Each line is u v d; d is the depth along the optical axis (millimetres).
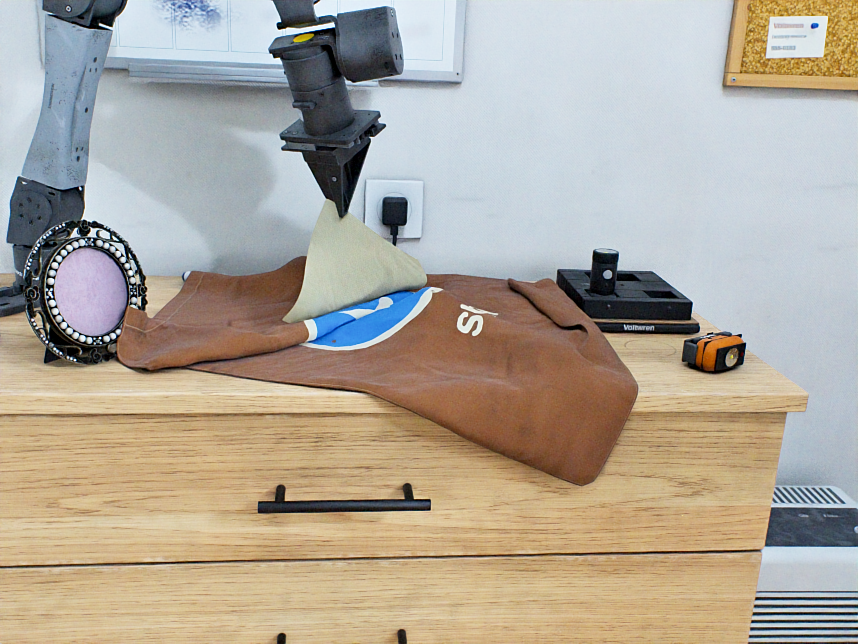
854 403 1450
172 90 1194
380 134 1240
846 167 1327
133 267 1260
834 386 1436
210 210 1247
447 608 948
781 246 1354
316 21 938
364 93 1222
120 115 1197
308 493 890
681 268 1348
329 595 928
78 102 1023
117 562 891
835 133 1309
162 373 879
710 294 1365
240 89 1203
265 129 1222
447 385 866
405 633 944
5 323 1010
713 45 1252
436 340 942
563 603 961
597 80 1250
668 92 1265
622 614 973
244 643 934
